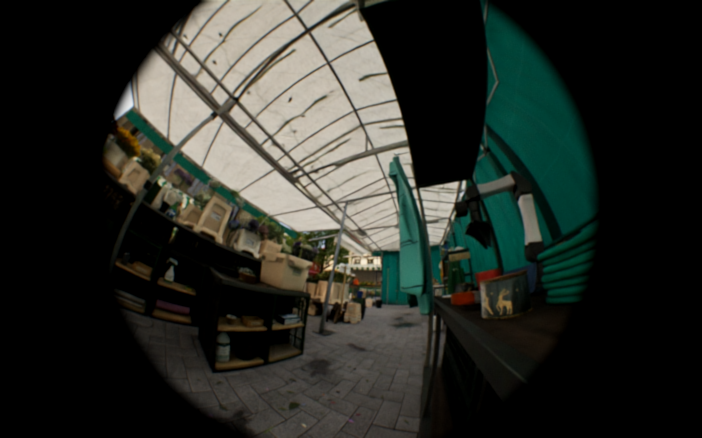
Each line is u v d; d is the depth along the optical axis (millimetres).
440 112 600
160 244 526
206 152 1847
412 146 848
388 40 341
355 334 1551
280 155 2059
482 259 1397
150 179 399
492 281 135
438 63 376
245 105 1291
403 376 559
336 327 1805
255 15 441
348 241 4772
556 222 286
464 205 502
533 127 340
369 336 1489
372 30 303
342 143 2109
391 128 1774
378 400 346
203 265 815
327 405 302
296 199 3061
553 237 301
